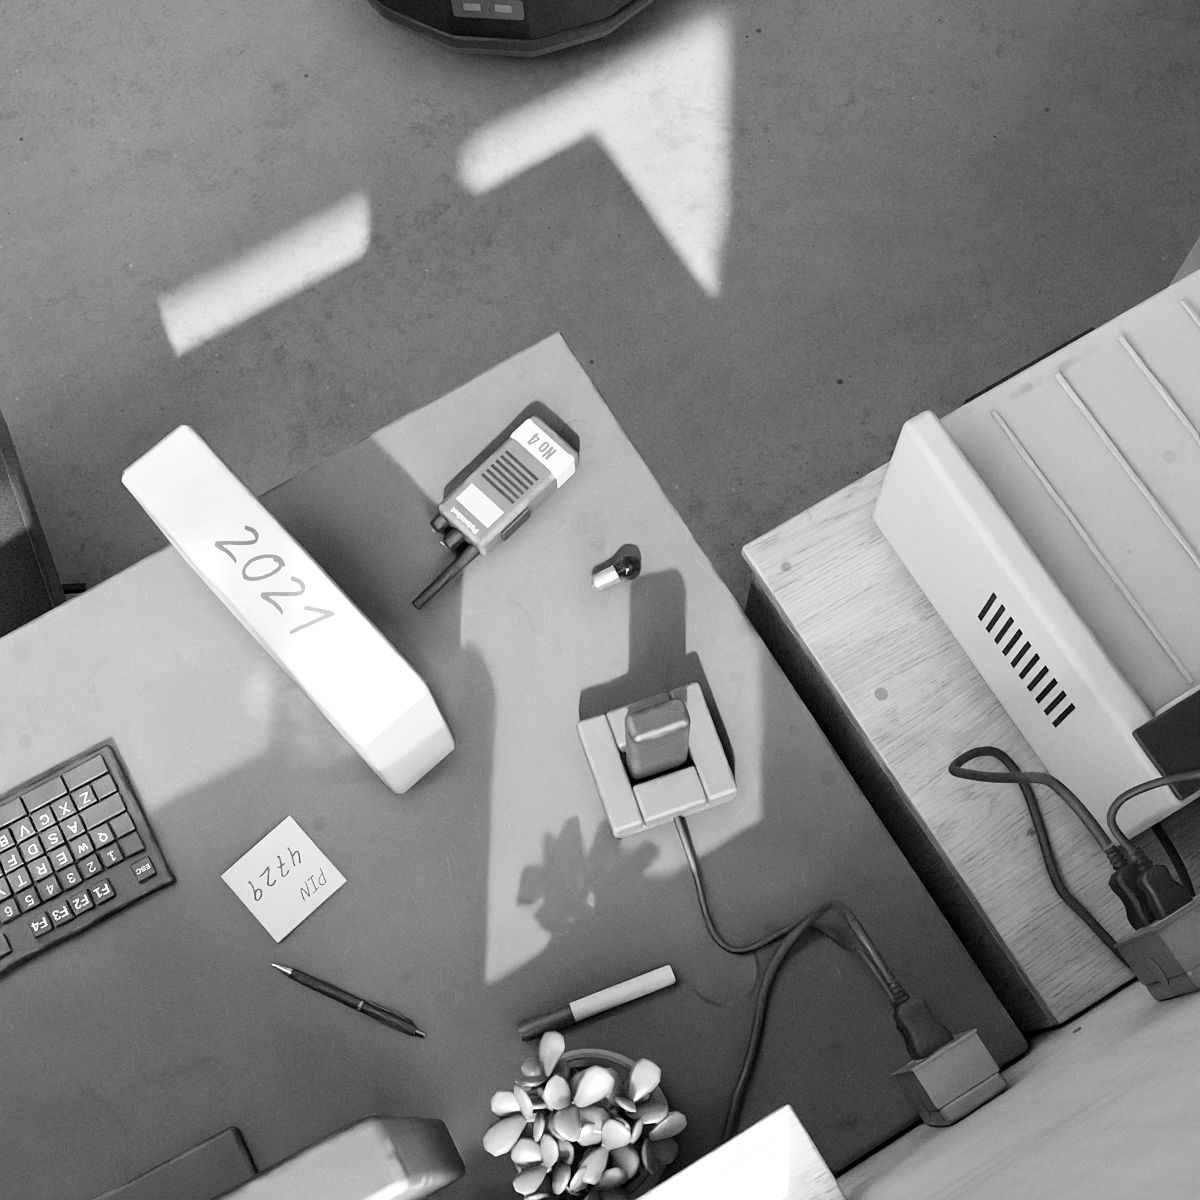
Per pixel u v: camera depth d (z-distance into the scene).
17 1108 1.415
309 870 1.464
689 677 1.511
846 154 2.514
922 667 1.555
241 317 2.459
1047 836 1.505
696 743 1.448
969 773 1.395
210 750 1.503
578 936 1.445
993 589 1.399
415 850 1.471
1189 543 1.405
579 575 1.543
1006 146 2.511
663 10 2.598
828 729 1.668
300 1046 1.424
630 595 1.536
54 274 2.489
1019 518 1.415
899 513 1.513
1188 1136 0.666
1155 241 2.457
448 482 1.574
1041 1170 0.802
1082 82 2.540
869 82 2.550
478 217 2.498
